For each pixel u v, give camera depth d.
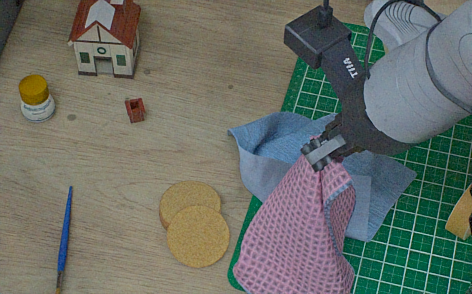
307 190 0.935
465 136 1.193
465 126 1.203
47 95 1.192
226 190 1.143
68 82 1.250
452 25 0.589
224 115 1.216
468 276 1.068
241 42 1.297
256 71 1.264
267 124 1.137
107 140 1.190
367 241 1.088
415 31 0.746
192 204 1.108
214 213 1.089
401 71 0.686
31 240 1.098
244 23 1.320
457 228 1.078
